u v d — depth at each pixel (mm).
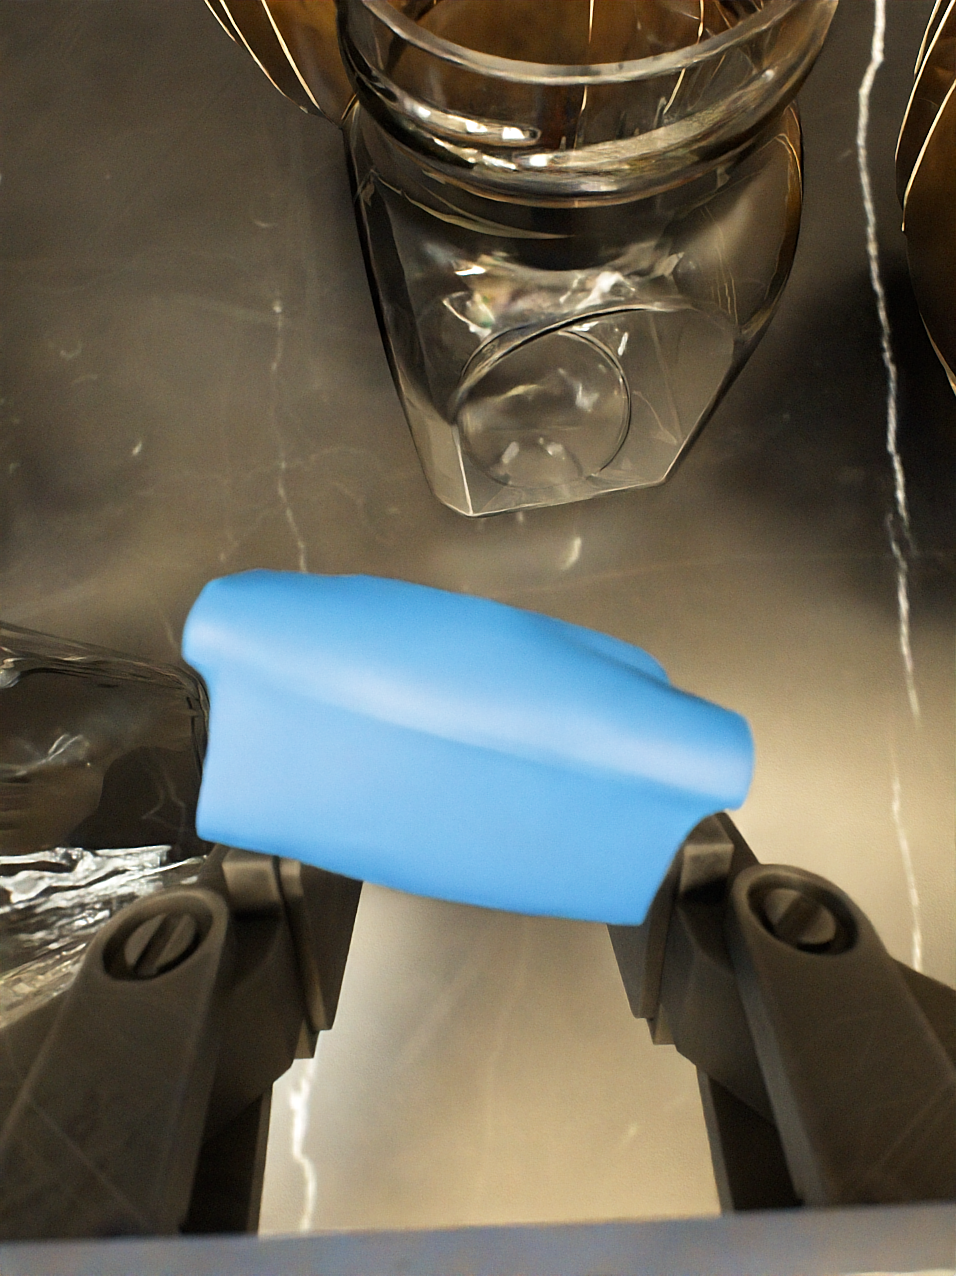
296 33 115
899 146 120
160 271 188
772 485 157
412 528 162
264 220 190
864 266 170
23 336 187
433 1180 128
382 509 164
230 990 52
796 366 164
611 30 103
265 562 163
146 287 187
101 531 169
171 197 195
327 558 162
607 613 153
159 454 173
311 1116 132
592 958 135
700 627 150
